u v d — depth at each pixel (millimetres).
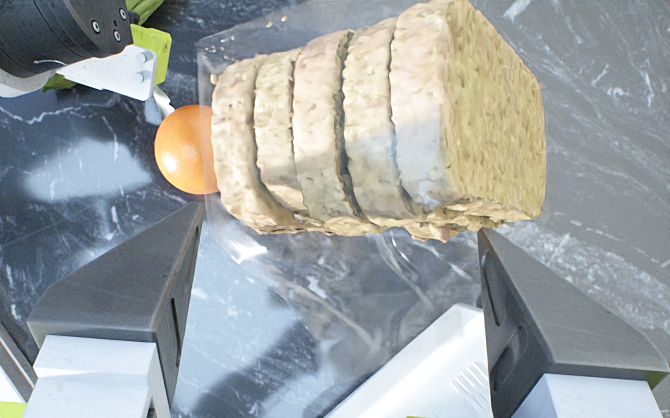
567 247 457
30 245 473
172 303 130
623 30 447
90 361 111
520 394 128
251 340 470
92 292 120
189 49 460
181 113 404
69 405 108
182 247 140
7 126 468
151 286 124
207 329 471
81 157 467
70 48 220
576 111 451
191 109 406
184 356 473
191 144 396
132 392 111
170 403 136
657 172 451
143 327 112
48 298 117
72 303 116
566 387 116
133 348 114
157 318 115
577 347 118
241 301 469
